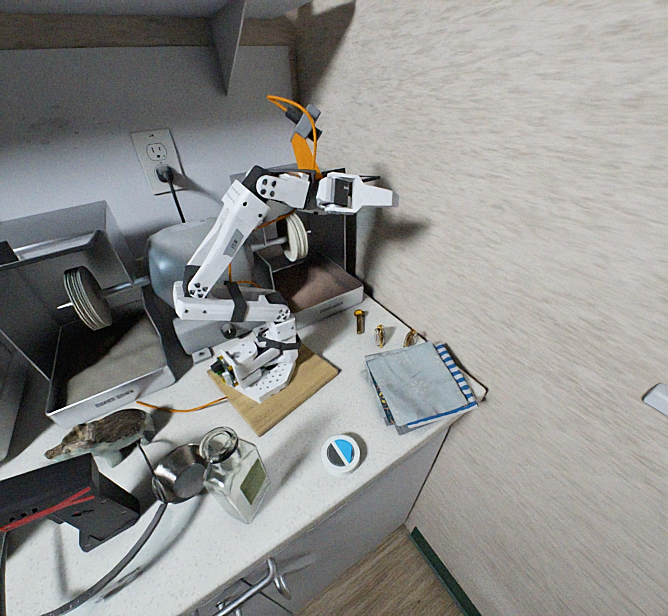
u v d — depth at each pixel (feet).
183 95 1.732
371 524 2.233
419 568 3.118
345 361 1.682
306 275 2.384
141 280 1.572
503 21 0.922
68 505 0.836
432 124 1.292
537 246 1.102
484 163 1.160
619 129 0.789
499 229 1.210
